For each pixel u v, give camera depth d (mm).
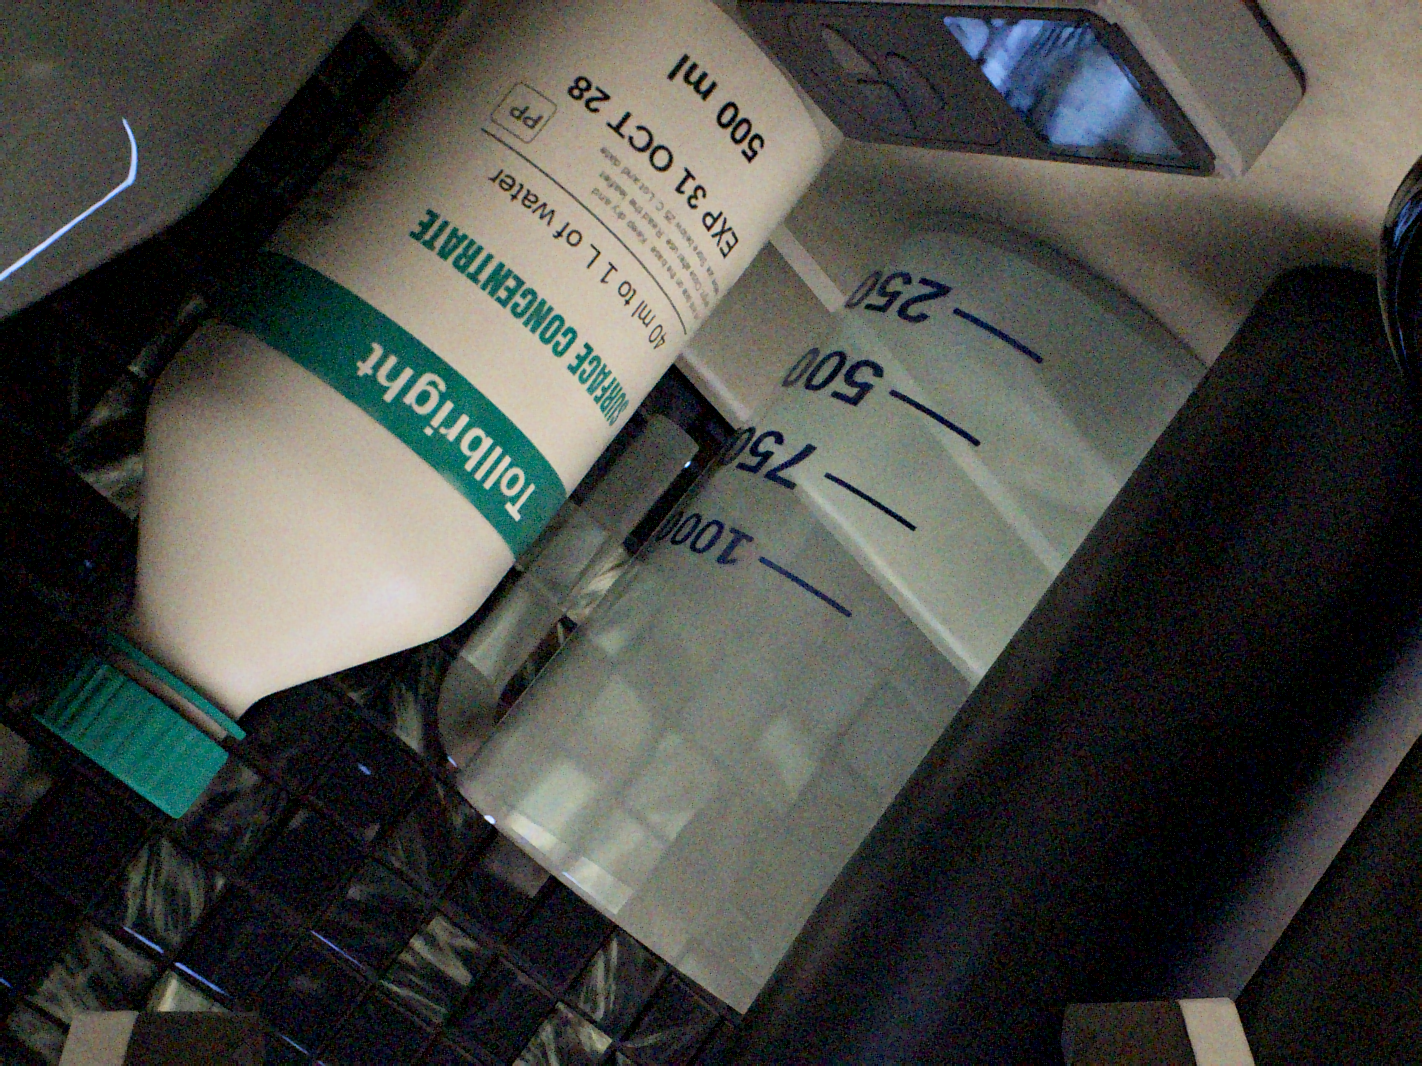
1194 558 471
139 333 583
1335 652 468
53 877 609
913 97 484
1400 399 474
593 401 519
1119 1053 228
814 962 466
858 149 585
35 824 603
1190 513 475
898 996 454
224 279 592
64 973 619
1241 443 478
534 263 502
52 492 582
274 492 492
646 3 508
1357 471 471
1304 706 467
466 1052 700
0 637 584
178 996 639
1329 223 477
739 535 554
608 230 508
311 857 651
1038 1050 453
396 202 500
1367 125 439
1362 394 475
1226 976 472
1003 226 572
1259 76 430
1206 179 493
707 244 524
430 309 496
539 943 703
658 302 521
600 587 681
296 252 503
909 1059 450
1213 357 562
